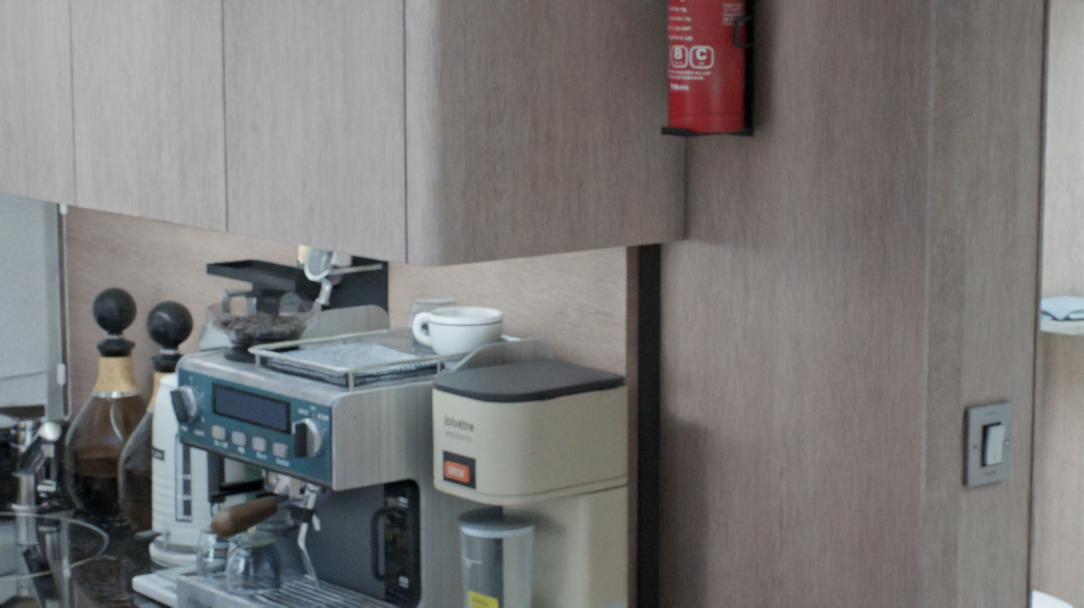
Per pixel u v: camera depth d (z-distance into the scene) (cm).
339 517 308.6
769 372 287.1
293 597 304.7
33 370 398.4
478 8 272.4
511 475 280.5
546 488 282.9
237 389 299.1
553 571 292.3
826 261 278.3
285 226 293.2
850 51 272.5
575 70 282.0
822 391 280.8
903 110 267.4
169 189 312.5
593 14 282.8
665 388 301.1
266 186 295.5
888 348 272.4
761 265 286.3
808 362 282.1
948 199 266.8
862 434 276.7
